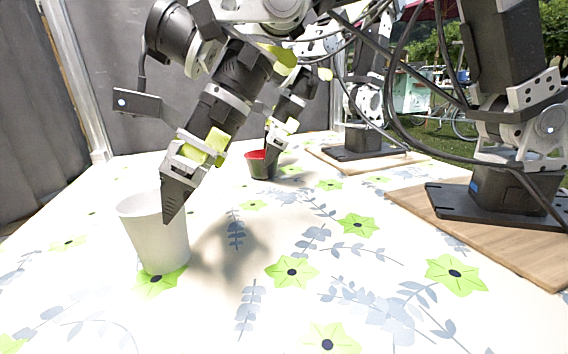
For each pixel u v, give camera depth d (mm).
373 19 373
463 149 3578
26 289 297
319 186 538
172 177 235
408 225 386
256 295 273
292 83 497
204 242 368
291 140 948
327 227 391
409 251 330
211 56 291
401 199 445
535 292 261
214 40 270
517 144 330
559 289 258
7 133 484
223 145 250
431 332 226
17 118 503
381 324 235
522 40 277
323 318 244
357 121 714
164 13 255
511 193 354
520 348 210
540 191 322
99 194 550
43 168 551
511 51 282
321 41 491
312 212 436
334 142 890
